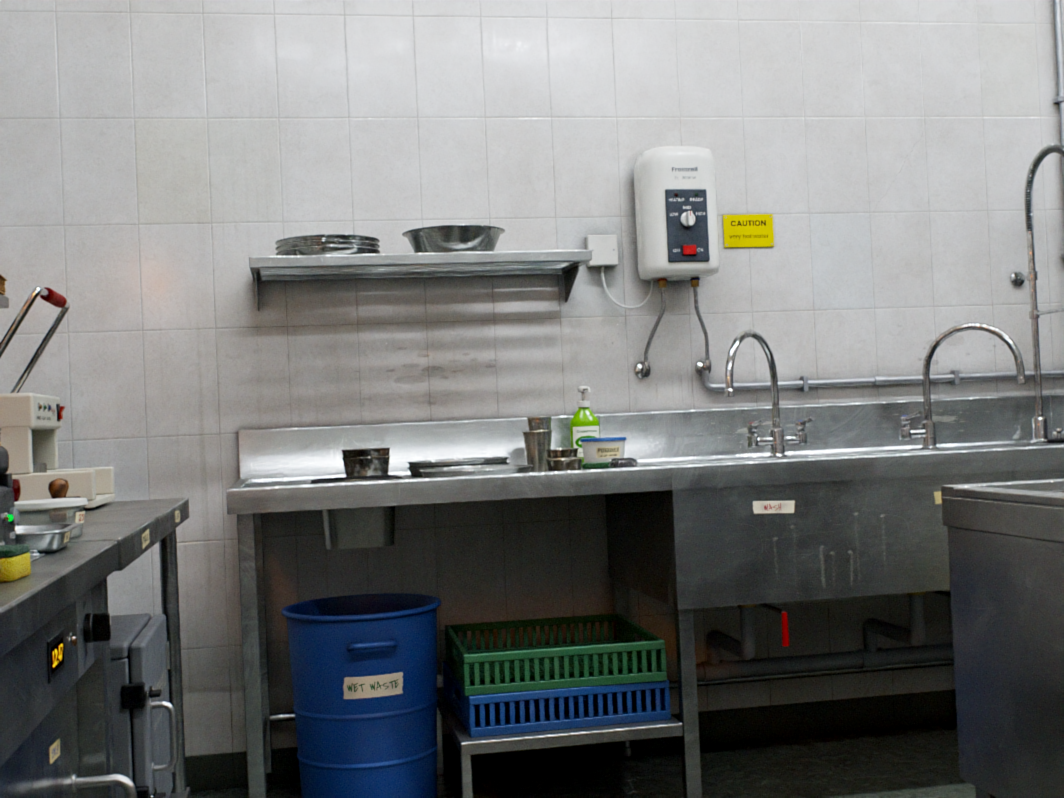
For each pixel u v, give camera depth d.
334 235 3.441
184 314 3.669
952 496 1.878
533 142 3.862
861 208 4.044
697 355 3.936
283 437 3.687
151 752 2.448
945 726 3.999
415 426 3.755
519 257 3.517
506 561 3.816
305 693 3.183
